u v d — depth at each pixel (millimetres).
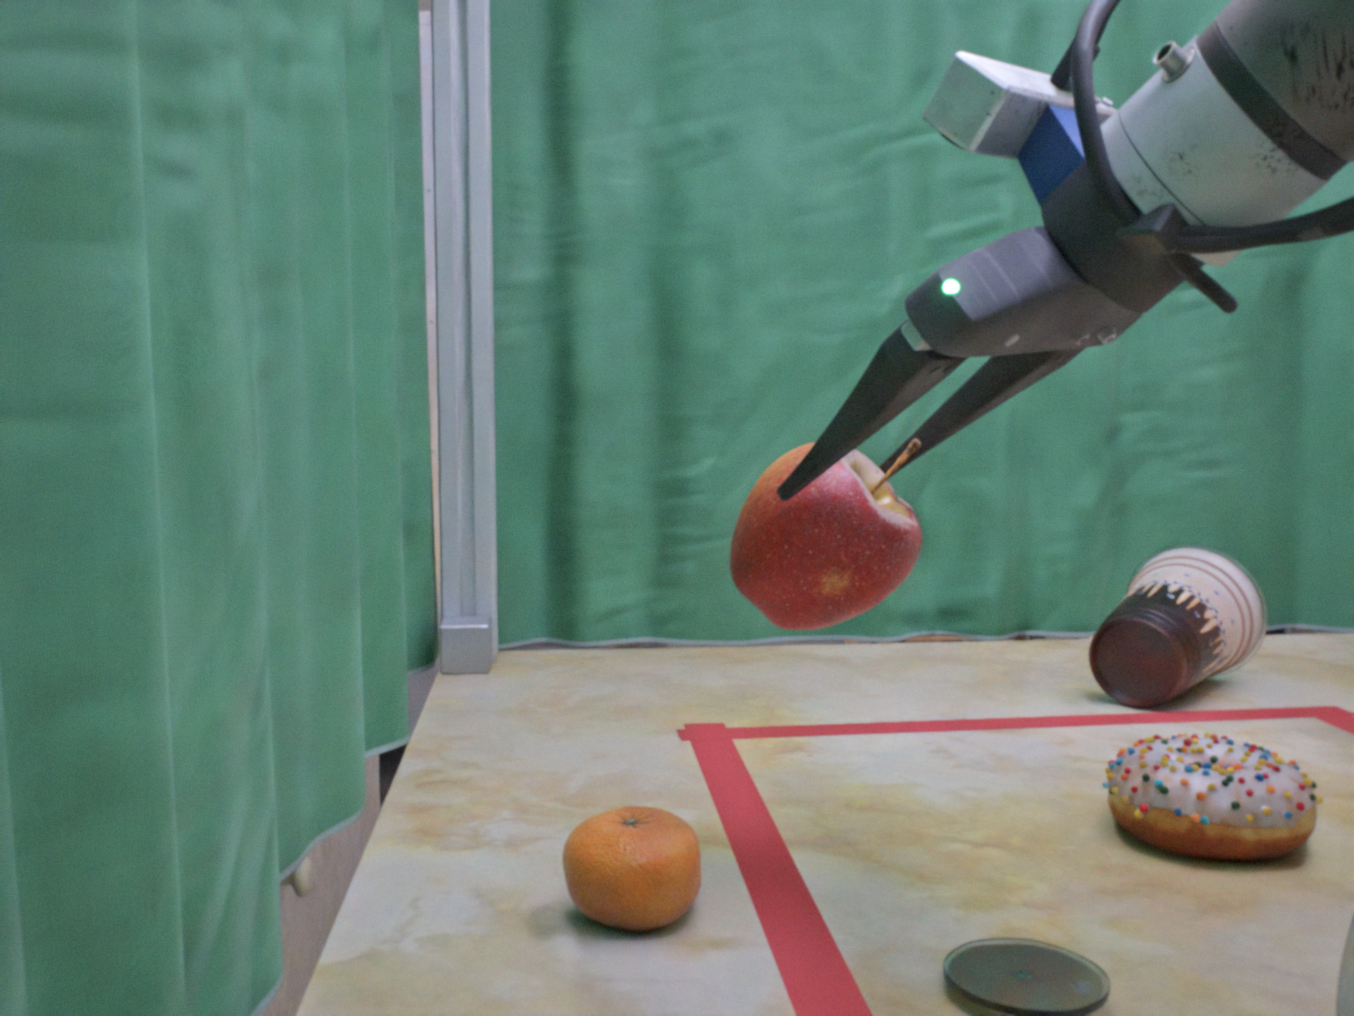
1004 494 1027
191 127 356
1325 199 1054
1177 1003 423
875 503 506
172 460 351
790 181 999
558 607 1020
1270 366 1055
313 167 541
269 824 422
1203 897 511
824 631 1039
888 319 1008
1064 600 1051
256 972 412
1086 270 421
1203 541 1061
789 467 519
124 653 295
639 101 988
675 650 997
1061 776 672
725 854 559
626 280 997
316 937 1404
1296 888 520
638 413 1012
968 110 420
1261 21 371
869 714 801
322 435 559
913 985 436
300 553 538
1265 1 372
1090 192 417
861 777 671
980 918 491
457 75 918
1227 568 865
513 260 981
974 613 1041
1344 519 1066
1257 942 469
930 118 430
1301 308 1063
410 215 878
